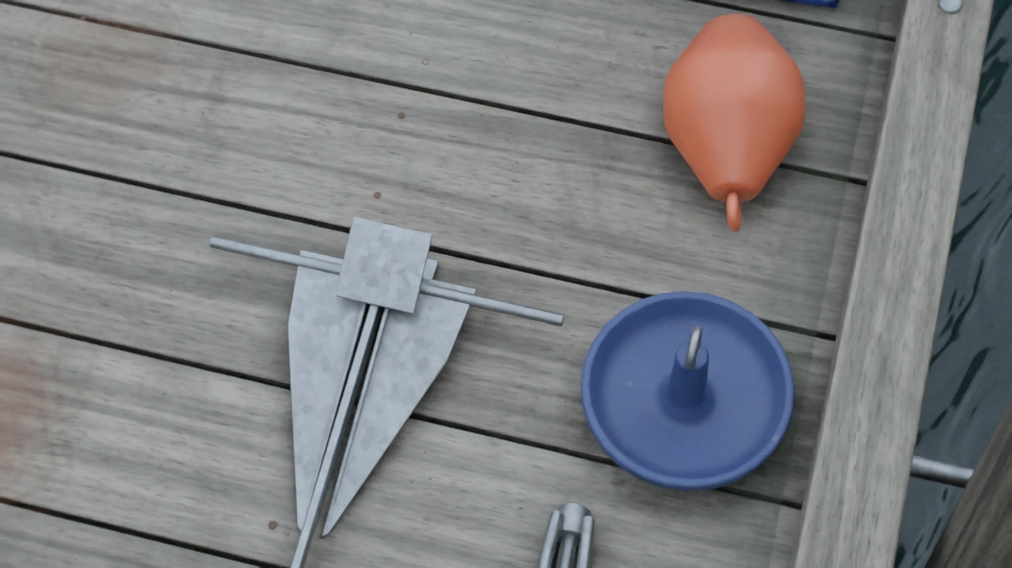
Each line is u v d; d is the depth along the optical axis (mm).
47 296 2141
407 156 2209
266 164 2208
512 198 2182
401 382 2059
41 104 2250
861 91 2234
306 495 2023
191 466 2050
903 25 2127
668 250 2149
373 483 2037
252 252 2114
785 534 2003
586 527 1962
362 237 2079
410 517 2020
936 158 2050
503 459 2046
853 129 2212
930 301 1977
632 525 2011
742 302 2120
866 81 2239
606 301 2124
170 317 2126
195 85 2257
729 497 2022
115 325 2124
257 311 2127
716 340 2059
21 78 2266
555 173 2195
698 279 2133
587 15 2287
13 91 2258
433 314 2083
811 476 1910
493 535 2009
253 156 2213
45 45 2285
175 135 2227
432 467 2044
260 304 2131
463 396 2078
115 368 2101
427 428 2063
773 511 2014
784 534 2003
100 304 2135
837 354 1956
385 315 2075
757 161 2084
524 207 2177
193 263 2155
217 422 2071
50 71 2269
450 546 2005
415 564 1997
